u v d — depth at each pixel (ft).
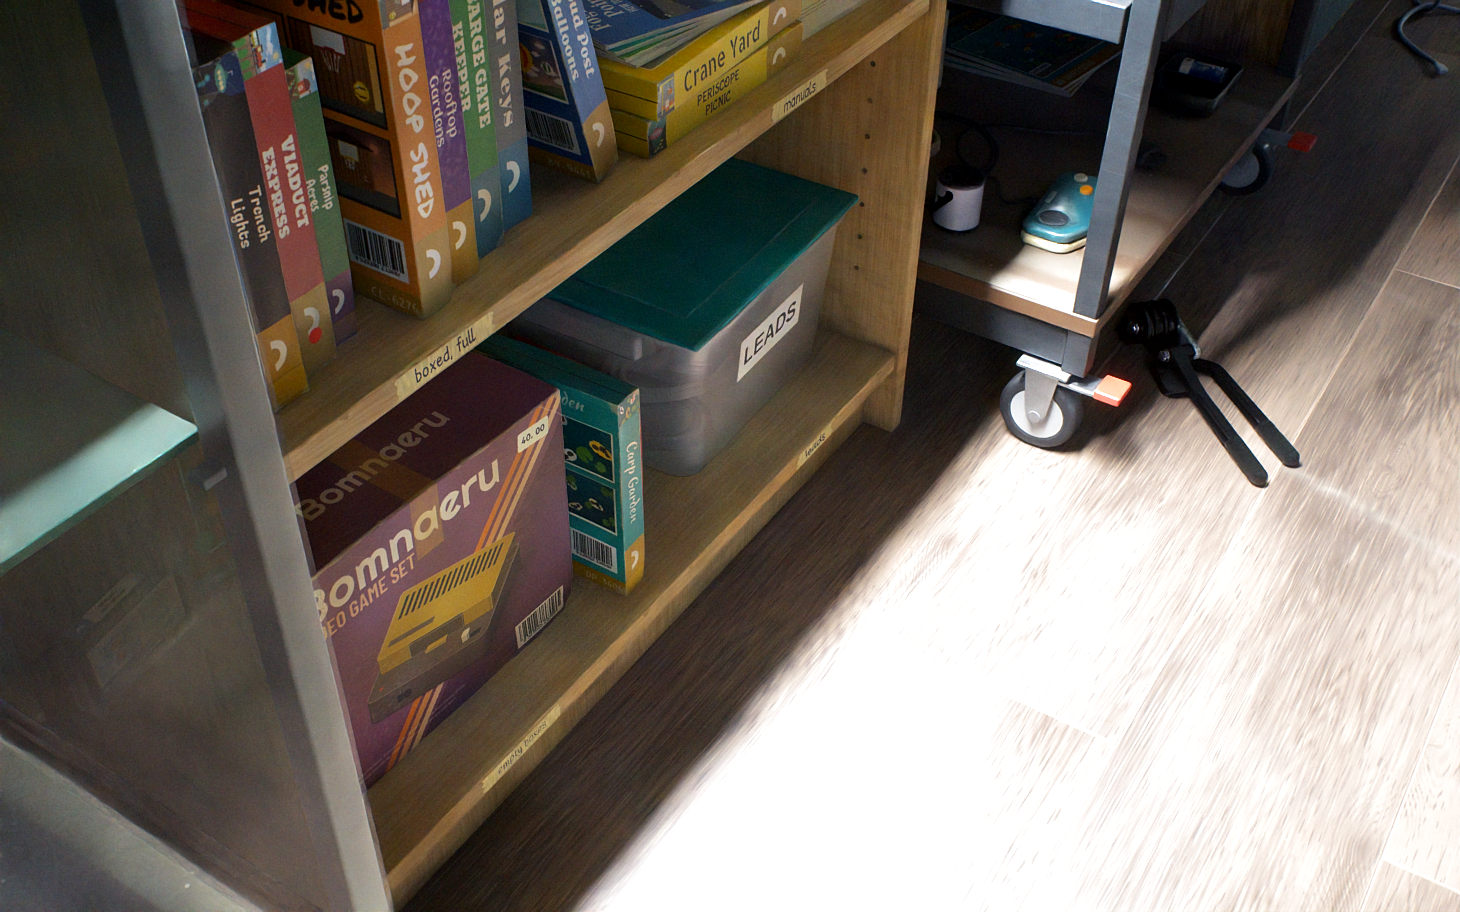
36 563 2.931
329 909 3.080
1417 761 3.673
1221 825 3.523
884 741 3.708
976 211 4.513
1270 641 3.972
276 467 1.940
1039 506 4.375
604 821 3.522
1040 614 4.042
